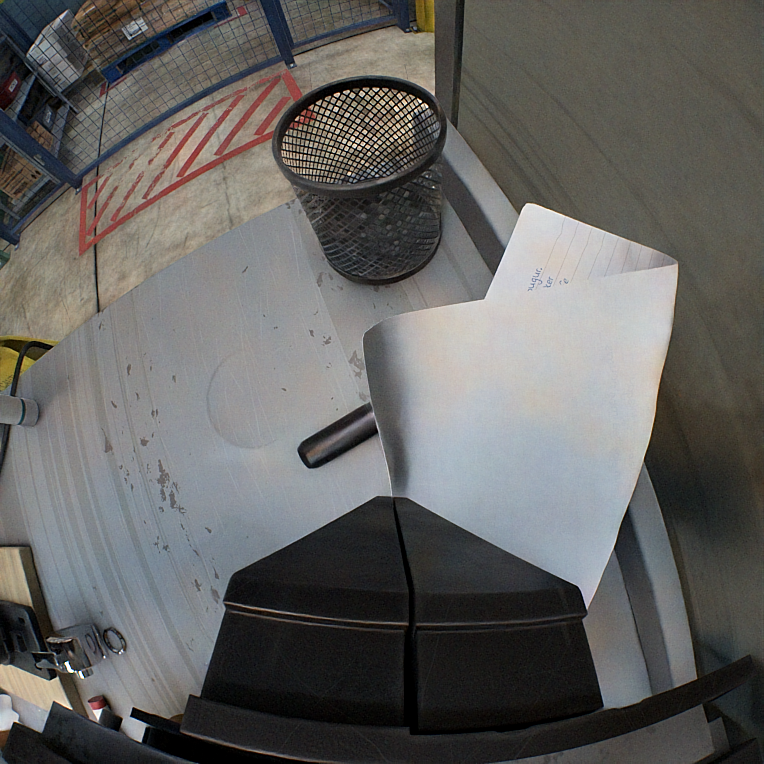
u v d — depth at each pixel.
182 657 0.207
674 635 0.145
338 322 0.235
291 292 0.242
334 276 0.241
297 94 1.409
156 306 0.253
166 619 0.213
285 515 0.218
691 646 0.141
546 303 0.143
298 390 0.230
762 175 0.067
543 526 0.155
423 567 0.058
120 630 0.214
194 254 0.257
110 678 0.207
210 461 0.229
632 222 0.145
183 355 0.243
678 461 0.175
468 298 0.230
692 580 0.180
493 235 0.197
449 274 0.233
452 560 0.062
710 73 0.062
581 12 0.092
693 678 0.135
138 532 0.225
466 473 0.169
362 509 0.107
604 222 0.165
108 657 0.210
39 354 0.978
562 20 0.104
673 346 0.152
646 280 0.118
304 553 0.061
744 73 0.051
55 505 0.236
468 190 0.200
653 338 0.121
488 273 0.231
